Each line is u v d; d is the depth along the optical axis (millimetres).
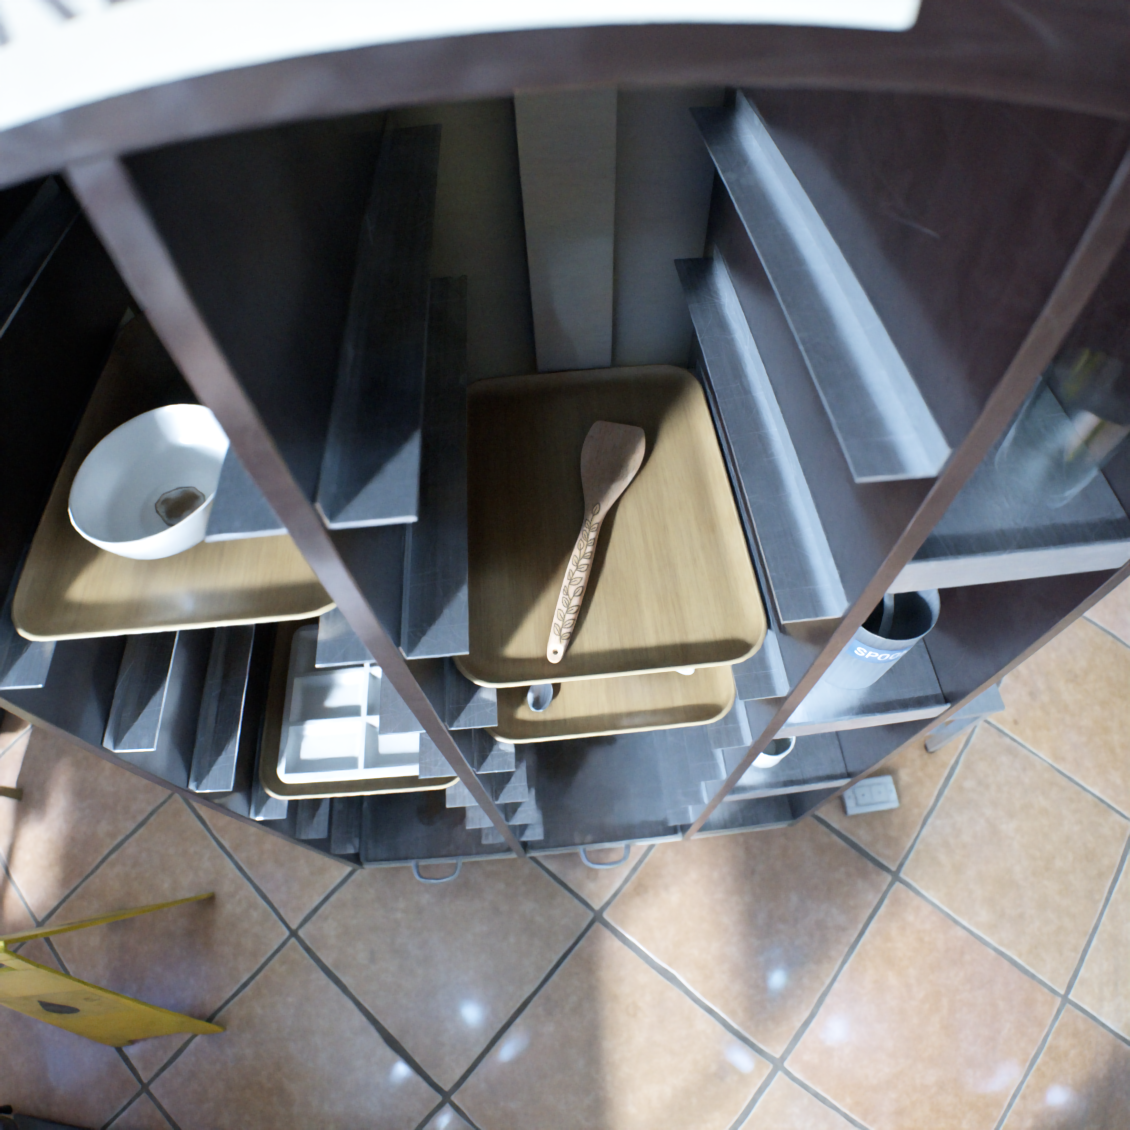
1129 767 1398
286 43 134
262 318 258
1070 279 222
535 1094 1132
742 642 623
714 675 778
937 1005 1177
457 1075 1151
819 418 471
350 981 1240
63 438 553
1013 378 266
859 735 938
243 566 495
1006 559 413
